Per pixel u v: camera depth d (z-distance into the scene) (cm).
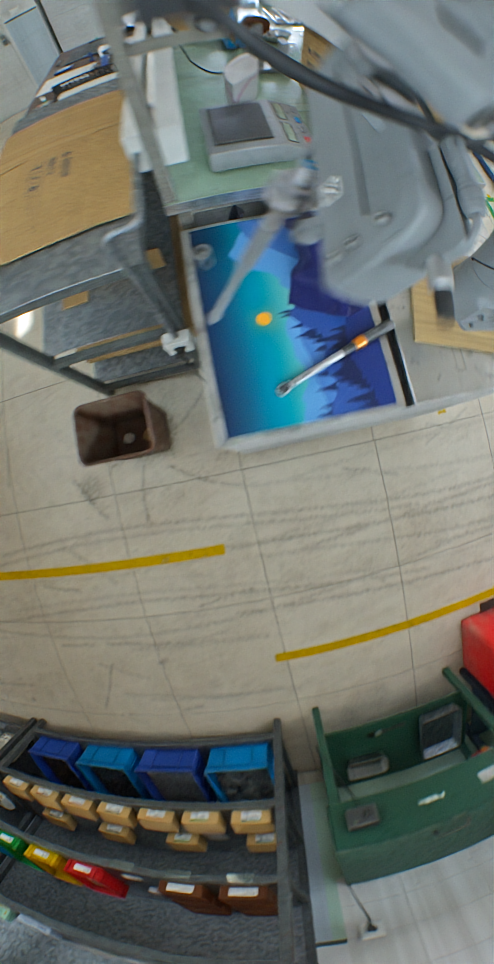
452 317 11.5
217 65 73.5
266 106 62.4
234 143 60.7
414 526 140.6
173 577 137.7
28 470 141.3
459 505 141.5
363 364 70.0
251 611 136.6
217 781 103.6
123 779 102.5
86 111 65.1
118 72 29.8
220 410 69.0
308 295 70.6
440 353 70.6
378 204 12.8
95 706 129.8
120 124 63.6
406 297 71.8
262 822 67.8
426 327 70.0
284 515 140.8
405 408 73.2
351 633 135.8
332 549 139.5
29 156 63.0
